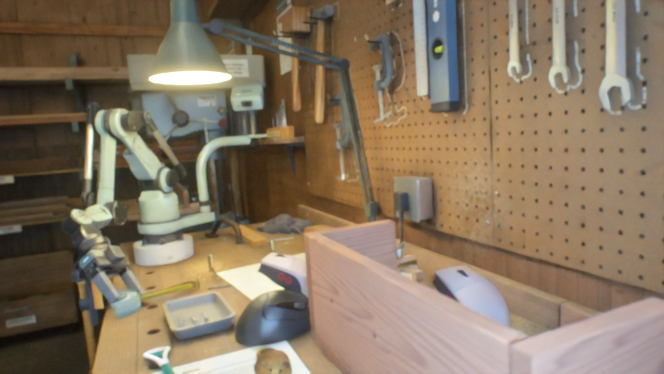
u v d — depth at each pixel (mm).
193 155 3165
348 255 494
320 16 1228
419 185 877
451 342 329
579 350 273
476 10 728
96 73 2790
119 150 3080
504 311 575
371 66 1067
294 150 1753
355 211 1298
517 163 684
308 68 1448
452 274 624
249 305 653
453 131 815
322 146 1413
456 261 812
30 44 3003
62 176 3145
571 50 579
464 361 317
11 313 2682
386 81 949
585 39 560
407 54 923
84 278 850
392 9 955
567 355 269
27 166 2849
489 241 761
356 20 1110
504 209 720
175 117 1735
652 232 511
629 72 515
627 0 508
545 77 620
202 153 1263
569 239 614
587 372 278
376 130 1080
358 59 1124
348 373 524
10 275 2989
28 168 2808
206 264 1068
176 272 1021
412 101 925
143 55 1682
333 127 1316
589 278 619
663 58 480
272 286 875
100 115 954
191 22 789
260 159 2276
